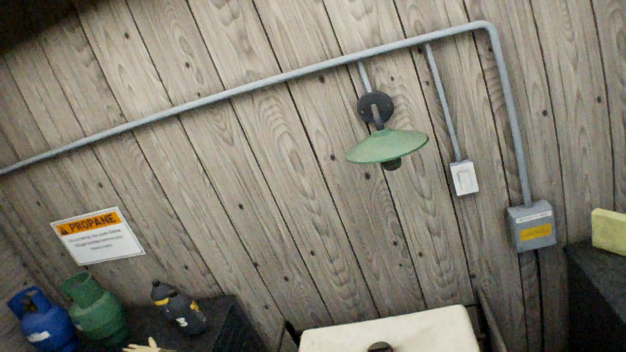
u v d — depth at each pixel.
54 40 1.222
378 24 1.119
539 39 1.087
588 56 1.085
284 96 1.233
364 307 1.542
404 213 1.355
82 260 1.592
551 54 1.098
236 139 1.305
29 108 1.335
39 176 1.451
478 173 1.271
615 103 1.128
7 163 1.446
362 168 1.303
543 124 1.183
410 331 1.261
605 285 1.086
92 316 1.350
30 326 1.338
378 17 1.111
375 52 1.111
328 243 1.433
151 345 1.347
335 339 1.331
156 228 1.484
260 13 1.137
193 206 1.426
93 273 1.626
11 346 1.413
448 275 1.443
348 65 1.176
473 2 1.064
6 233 1.578
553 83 1.131
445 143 1.243
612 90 1.113
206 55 1.203
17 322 1.487
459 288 1.463
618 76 1.094
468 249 1.390
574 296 1.355
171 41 1.194
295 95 1.227
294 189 1.359
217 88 1.242
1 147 1.418
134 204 1.450
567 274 1.396
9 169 1.403
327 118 1.247
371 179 1.315
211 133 1.305
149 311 1.609
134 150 1.358
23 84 1.298
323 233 1.418
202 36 1.191
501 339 1.055
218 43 1.185
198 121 1.293
